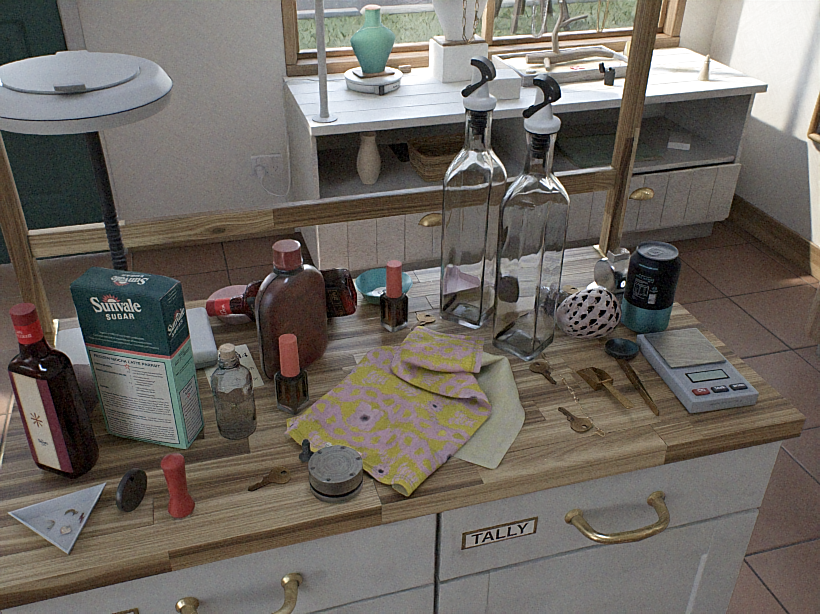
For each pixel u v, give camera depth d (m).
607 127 3.258
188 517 0.717
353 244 2.691
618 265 1.009
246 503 0.731
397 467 0.755
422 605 0.839
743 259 3.022
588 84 2.797
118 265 0.883
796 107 2.892
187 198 2.993
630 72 1.011
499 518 0.803
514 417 0.829
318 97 2.655
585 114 3.270
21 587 0.659
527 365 0.915
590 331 0.938
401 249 2.754
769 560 1.819
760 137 3.087
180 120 2.840
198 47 2.733
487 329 0.977
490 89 2.623
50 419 0.715
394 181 2.778
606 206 1.115
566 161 2.944
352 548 0.765
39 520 0.712
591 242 3.035
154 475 0.761
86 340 0.745
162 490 0.745
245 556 0.730
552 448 0.796
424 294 1.046
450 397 0.857
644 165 2.914
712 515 0.903
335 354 0.930
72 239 0.913
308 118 2.477
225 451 0.789
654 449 0.799
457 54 2.765
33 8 2.541
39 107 0.605
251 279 2.869
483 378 0.887
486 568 0.838
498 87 2.624
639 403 0.858
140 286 0.713
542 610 0.919
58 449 0.733
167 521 0.713
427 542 0.791
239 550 0.708
